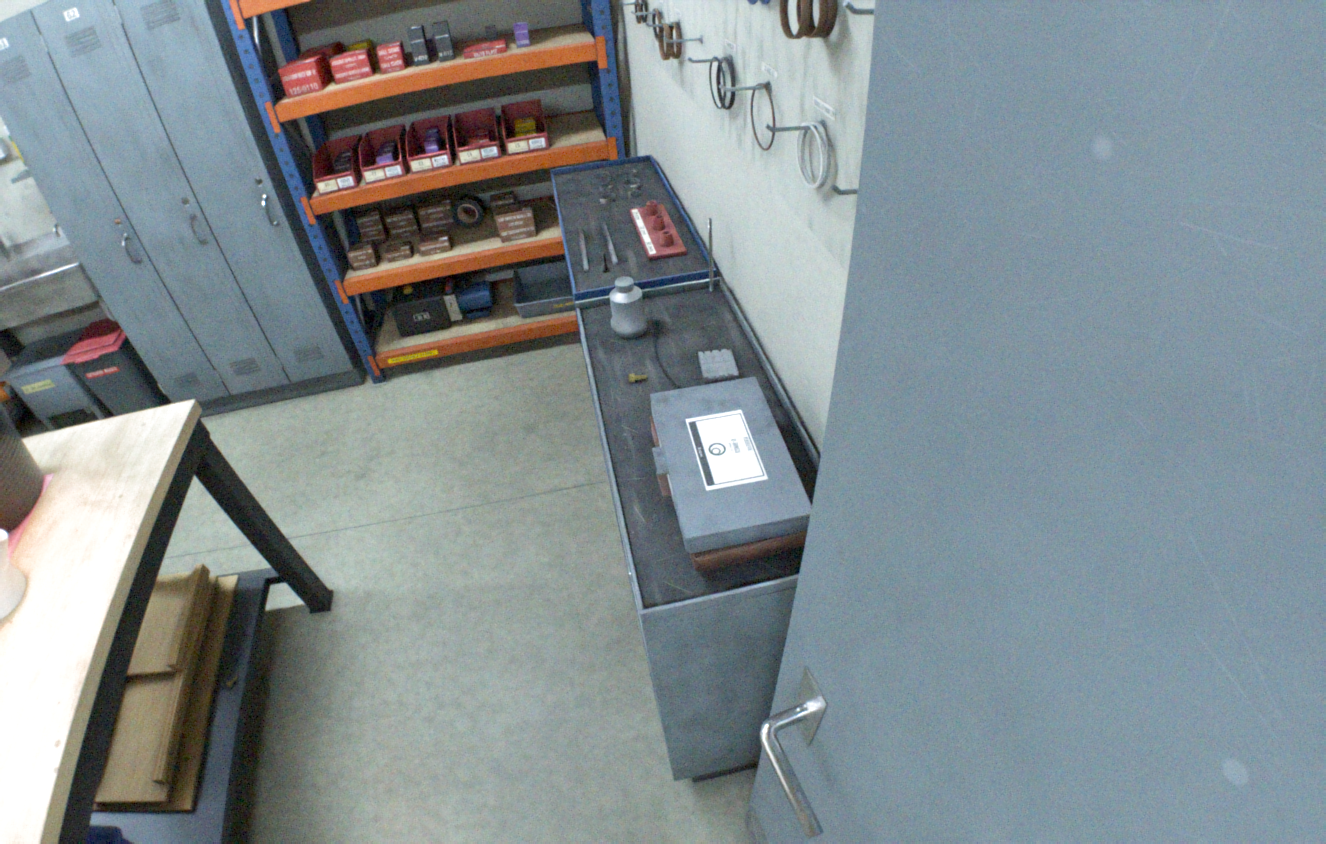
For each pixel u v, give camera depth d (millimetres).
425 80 1892
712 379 1103
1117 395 187
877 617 411
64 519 1053
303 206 2067
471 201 2462
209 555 1997
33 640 841
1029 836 282
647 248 1451
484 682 1644
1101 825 226
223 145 1851
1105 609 211
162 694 1359
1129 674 202
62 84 1553
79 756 739
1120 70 149
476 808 1386
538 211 2603
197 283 2143
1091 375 196
